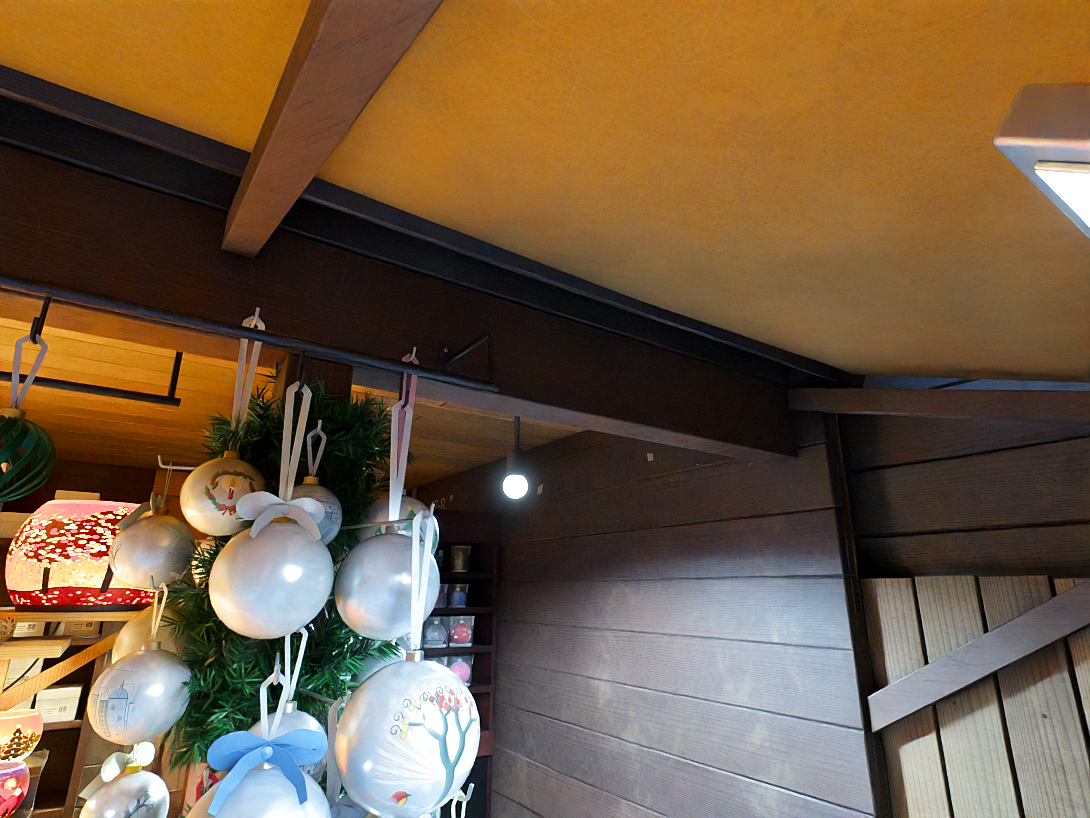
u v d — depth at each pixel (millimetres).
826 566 1193
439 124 495
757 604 1307
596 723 1659
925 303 690
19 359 461
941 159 399
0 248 587
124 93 554
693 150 450
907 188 443
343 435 706
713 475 1469
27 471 2360
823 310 800
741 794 1260
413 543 528
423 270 860
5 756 1189
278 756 412
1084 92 189
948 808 1000
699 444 1168
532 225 696
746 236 591
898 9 285
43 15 439
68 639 1282
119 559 616
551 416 985
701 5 307
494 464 2400
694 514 1498
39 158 623
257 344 665
